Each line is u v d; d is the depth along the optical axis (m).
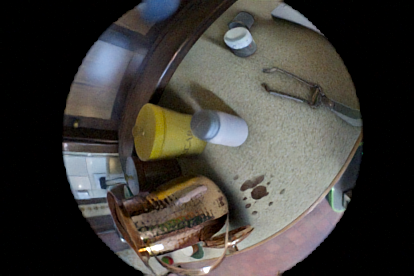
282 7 0.139
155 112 0.173
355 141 0.094
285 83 0.186
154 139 0.167
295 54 0.165
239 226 0.219
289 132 0.184
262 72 0.213
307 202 0.146
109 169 0.461
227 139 0.180
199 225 0.144
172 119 0.200
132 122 0.325
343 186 0.393
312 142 0.157
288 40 0.168
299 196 0.159
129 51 0.298
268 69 0.194
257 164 0.215
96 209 0.821
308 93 0.160
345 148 0.110
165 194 0.156
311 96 0.156
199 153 0.281
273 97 0.202
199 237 0.141
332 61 0.112
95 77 0.249
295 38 0.156
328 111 0.135
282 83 0.190
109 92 0.345
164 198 0.148
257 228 0.195
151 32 0.309
